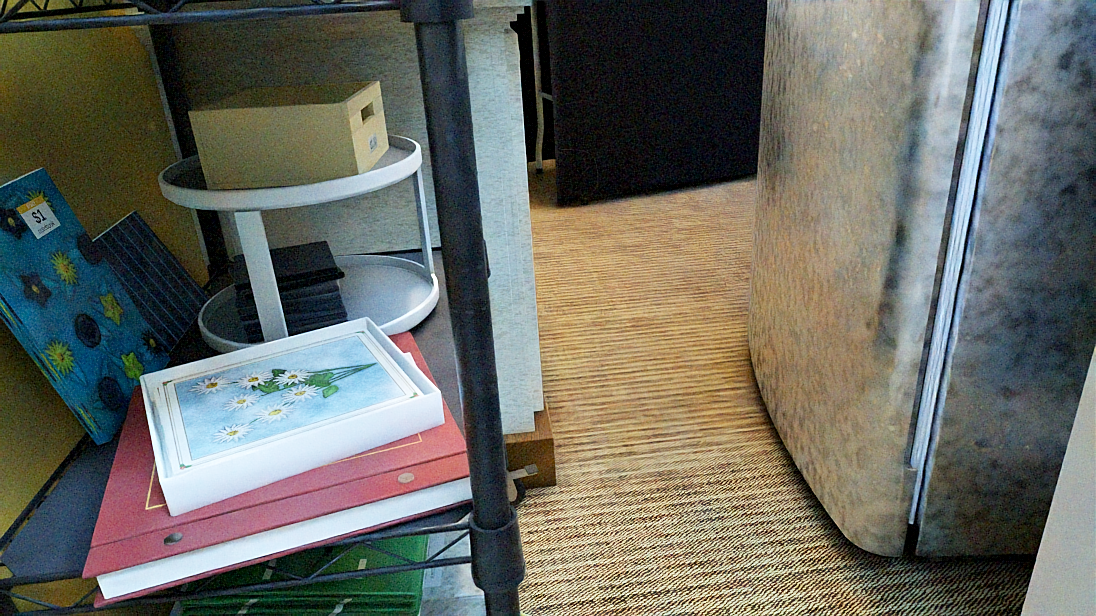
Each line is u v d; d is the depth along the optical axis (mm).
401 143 827
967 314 858
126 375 667
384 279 881
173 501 479
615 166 2649
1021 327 863
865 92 874
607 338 1733
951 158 786
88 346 631
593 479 1259
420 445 543
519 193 1109
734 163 2811
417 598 760
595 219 2554
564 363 1634
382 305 811
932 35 755
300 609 755
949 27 742
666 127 2659
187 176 755
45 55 700
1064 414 910
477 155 1033
